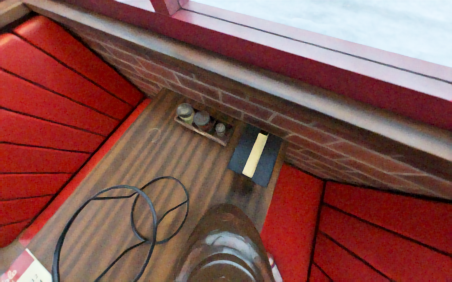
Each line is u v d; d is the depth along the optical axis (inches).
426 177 10.89
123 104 30.17
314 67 8.15
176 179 15.83
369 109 8.33
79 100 22.98
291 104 8.95
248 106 14.46
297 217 23.52
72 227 14.28
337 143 12.65
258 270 6.59
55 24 17.73
